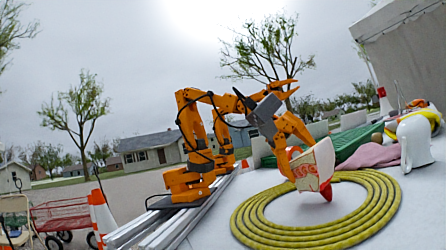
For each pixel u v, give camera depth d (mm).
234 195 450
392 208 128
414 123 179
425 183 130
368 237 116
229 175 653
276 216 261
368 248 103
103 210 668
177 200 350
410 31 1217
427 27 908
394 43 1557
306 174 246
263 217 252
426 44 1044
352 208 192
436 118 229
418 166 176
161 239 193
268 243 176
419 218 87
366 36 2469
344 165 344
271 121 275
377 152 323
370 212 148
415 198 121
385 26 2396
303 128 295
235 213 301
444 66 848
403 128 202
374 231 116
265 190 398
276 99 229
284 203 307
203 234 252
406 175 187
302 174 257
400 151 264
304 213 239
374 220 130
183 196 347
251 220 260
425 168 162
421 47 1145
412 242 68
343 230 144
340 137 712
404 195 144
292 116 302
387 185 187
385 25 2367
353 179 278
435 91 1105
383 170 261
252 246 180
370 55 2007
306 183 259
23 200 699
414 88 1441
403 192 152
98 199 673
